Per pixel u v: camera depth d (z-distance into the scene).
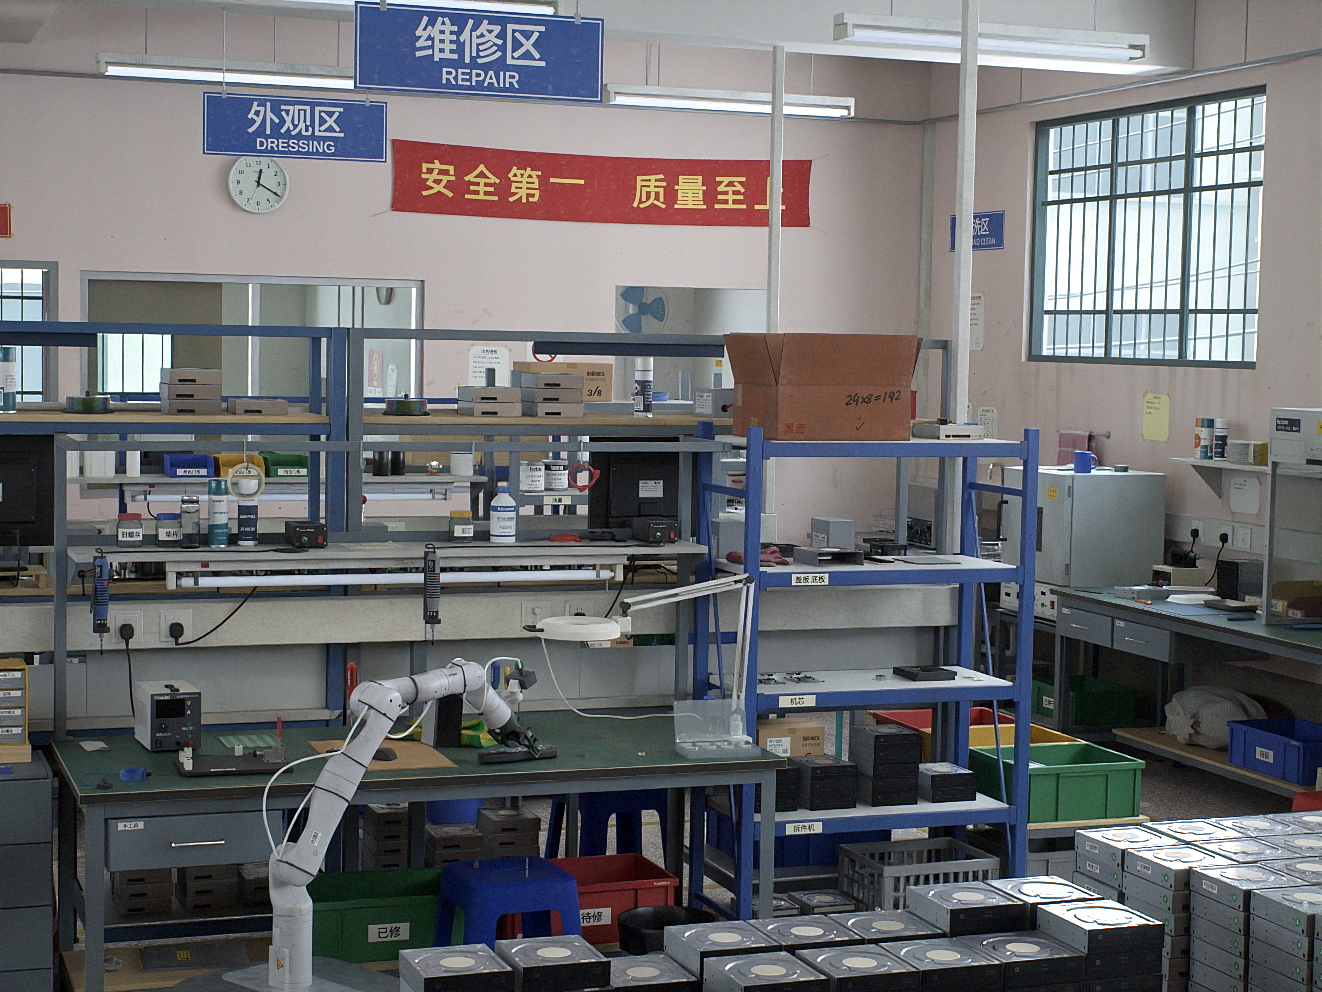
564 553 6.180
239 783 5.449
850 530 6.967
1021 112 11.436
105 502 10.999
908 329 12.432
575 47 6.409
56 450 5.905
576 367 8.860
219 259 11.103
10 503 6.152
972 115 6.840
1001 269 11.640
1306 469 8.356
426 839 6.746
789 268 12.159
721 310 15.277
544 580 6.223
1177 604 9.175
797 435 6.292
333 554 5.957
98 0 8.530
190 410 6.271
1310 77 9.213
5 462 6.140
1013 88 11.512
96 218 10.885
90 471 8.386
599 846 6.902
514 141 11.578
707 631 6.593
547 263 11.687
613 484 6.752
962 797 6.641
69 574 5.890
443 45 6.276
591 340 6.560
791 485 12.257
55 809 8.616
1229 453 9.760
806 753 9.034
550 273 11.696
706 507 6.545
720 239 12.009
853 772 6.511
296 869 5.242
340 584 6.025
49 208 10.806
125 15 10.862
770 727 9.000
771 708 6.278
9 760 5.795
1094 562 9.906
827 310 12.255
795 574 6.273
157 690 5.848
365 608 6.273
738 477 14.323
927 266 12.366
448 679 5.551
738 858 6.293
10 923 5.663
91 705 6.164
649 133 11.827
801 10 9.331
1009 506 10.280
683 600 6.549
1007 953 3.723
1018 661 6.556
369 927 5.968
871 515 12.275
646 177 11.825
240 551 5.895
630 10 9.075
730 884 6.910
